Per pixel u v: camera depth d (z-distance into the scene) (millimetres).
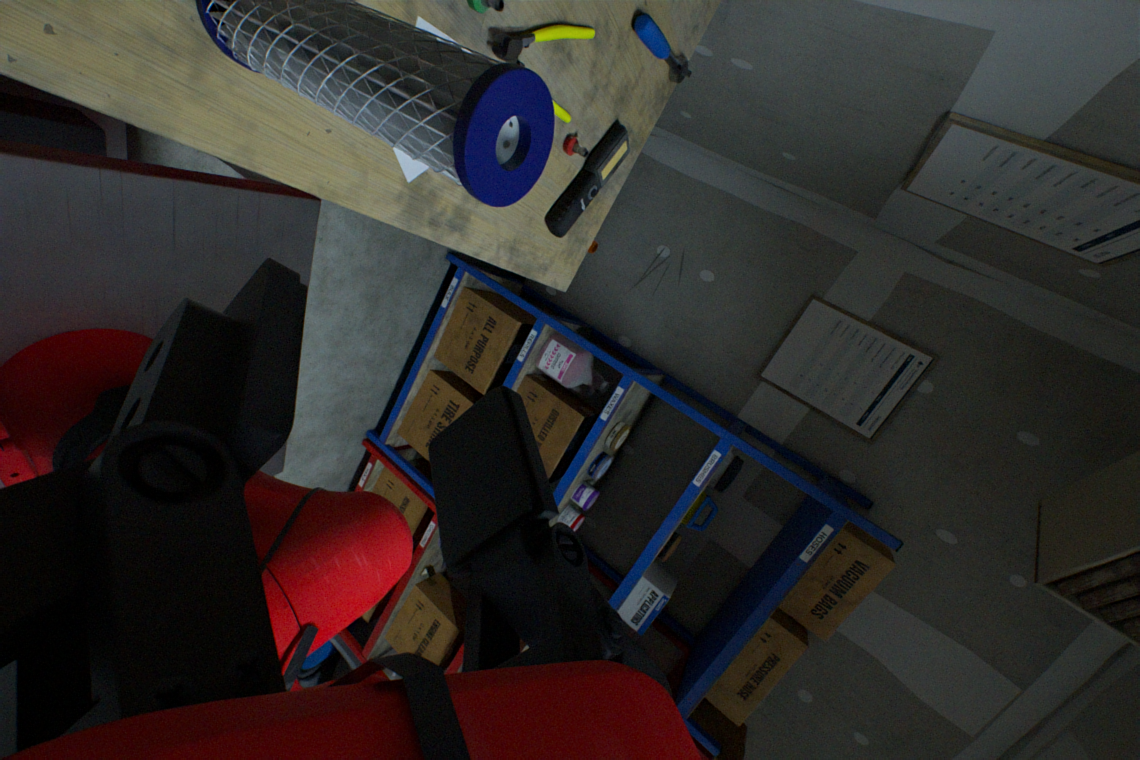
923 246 1558
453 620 1999
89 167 391
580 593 94
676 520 1498
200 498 51
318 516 390
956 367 1546
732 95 1302
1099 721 1330
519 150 242
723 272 1848
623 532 2059
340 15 246
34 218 382
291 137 371
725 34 1063
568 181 703
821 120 1182
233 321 74
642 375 1542
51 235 395
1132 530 963
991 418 1512
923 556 1600
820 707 1749
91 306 443
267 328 68
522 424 114
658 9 647
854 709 1702
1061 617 1455
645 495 2011
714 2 749
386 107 243
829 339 1687
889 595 1646
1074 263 1175
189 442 53
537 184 649
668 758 71
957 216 1264
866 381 1643
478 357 1847
